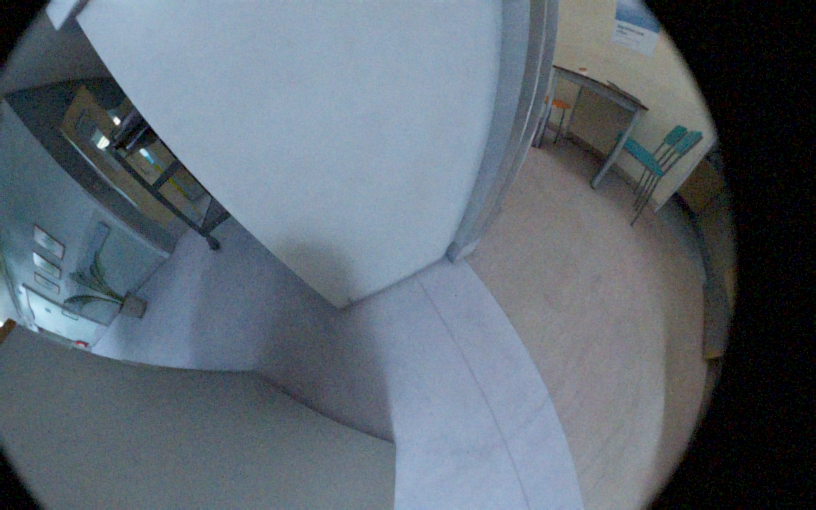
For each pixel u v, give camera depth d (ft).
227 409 0.903
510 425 0.820
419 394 1.352
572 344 0.881
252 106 0.388
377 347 1.740
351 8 0.205
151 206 3.991
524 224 1.859
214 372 1.332
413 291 1.954
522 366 1.090
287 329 2.141
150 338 2.947
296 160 0.602
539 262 1.527
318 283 1.406
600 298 0.849
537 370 0.984
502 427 0.848
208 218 3.544
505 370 1.155
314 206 0.812
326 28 0.253
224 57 0.232
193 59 0.191
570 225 1.501
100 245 2.687
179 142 0.355
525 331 1.253
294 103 0.431
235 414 0.896
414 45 0.328
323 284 1.449
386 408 1.364
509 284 1.580
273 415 1.126
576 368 0.722
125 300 3.070
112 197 2.562
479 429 0.940
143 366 0.679
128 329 3.741
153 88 0.184
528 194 2.074
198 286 3.256
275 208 0.737
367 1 0.186
